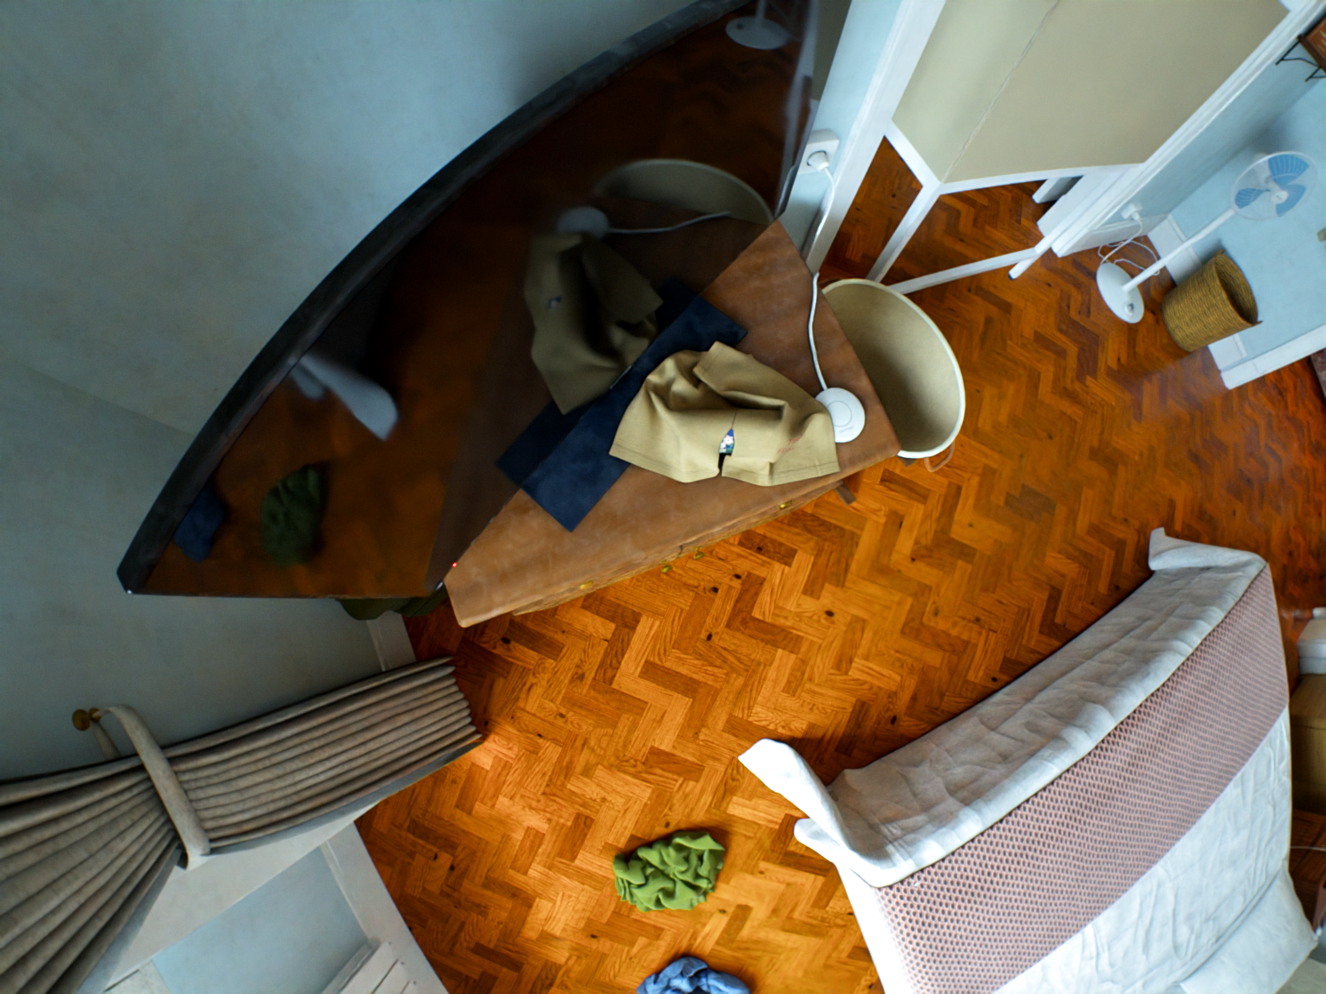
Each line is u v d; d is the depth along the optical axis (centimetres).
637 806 148.2
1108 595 160.6
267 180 49.2
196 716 64.3
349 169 54.9
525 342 49.1
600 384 74.8
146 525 23.6
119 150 31.8
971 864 92.9
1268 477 171.0
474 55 47.5
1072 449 171.1
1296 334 128.6
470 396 47.5
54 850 23.1
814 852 145.1
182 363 68.4
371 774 92.0
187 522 25.3
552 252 41.8
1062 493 167.8
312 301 26.2
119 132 30.1
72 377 53.1
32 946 13.4
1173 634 112.1
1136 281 173.0
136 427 70.0
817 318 91.4
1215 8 39.8
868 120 78.5
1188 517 166.5
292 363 26.5
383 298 29.6
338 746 83.1
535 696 154.4
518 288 41.7
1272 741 94.1
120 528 61.0
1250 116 90.6
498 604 81.7
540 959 136.1
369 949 114.9
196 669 68.9
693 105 40.6
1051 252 188.5
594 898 141.6
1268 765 92.5
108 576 55.6
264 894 92.2
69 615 45.4
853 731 152.9
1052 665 145.6
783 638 158.5
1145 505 167.3
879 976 134.1
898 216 188.5
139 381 64.9
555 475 84.4
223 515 28.1
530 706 153.8
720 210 63.8
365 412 35.7
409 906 138.5
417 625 157.8
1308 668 144.6
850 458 86.6
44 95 19.6
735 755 151.6
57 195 29.8
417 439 44.5
